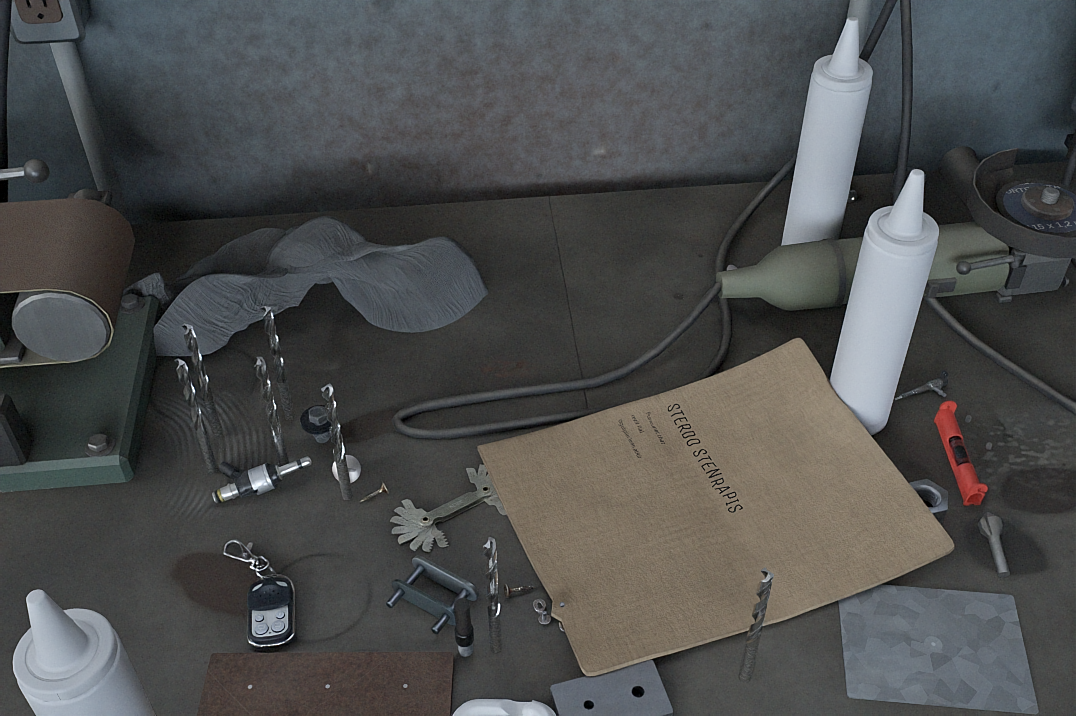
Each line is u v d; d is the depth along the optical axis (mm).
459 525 856
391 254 990
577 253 1082
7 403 832
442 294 996
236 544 844
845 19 1083
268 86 1067
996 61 1133
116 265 820
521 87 1096
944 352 985
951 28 1102
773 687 760
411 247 982
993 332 1003
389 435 920
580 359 981
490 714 740
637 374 968
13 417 839
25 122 1065
